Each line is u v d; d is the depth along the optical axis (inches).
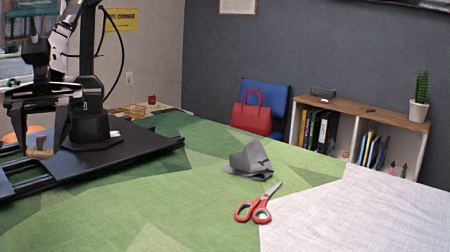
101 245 20.08
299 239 22.49
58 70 19.87
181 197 27.65
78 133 32.45
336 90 86.03
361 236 22.58
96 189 27.45
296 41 90.82
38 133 35.76
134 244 20.76
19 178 27.14
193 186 29.73
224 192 29.01
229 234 22.91
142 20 104.03
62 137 18.03
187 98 125.10
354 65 81.03
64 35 22.43
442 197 27.80
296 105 82.07
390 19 71.44
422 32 66.56
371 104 80.08
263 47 98.53
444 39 62.99
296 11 88.54
